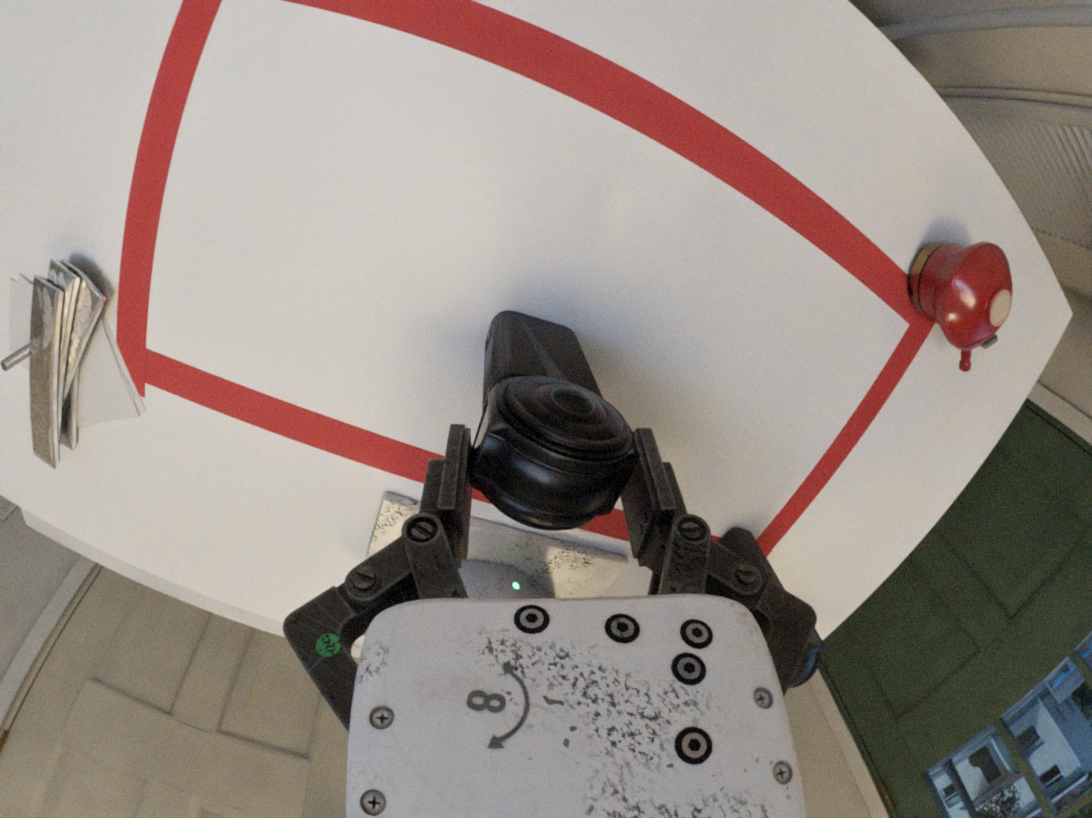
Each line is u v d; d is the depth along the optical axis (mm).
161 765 549
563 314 250
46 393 201
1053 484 670
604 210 224
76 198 174
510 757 74
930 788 656
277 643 916
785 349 274
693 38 181
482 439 148
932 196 226
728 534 345
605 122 202
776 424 303
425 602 103
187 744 615
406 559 125
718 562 131
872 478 345
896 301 263
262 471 281
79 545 307
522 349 198
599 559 337
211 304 223
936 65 443
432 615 101
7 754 344
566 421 144
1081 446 618
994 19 237
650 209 226
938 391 307
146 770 522
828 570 403
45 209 171
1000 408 328
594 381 197
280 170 195
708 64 188
